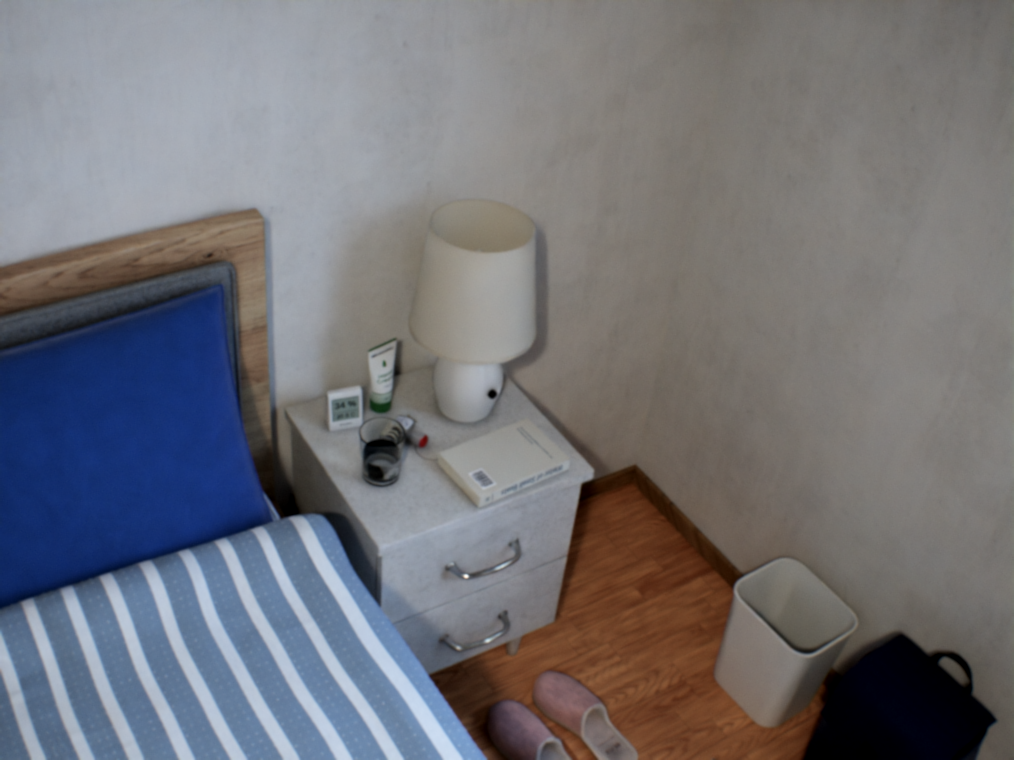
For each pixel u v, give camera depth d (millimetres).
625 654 2304
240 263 1690
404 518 1781
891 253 1853
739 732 2164
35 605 1416
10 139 1417
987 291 1694
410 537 1751
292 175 1716
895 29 1708
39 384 1446
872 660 1838
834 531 2158
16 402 1426
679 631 2368
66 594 1437
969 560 1861
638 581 2475
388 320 2007
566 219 2105
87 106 1456
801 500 2223
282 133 1662
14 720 1290
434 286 1785
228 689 1380
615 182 2119
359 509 1786
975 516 1827
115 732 1301
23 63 1366
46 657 1370
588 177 2072
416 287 1854
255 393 1857
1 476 1413
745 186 2130
